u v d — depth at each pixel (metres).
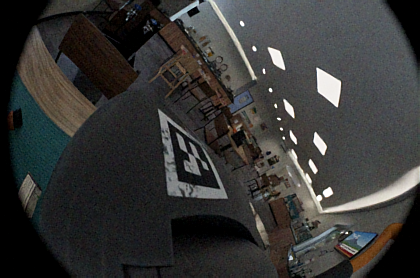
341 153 2.000
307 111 3.026
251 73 6.599
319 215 4.344
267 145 9.293
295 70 2.508
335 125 1.944
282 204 5.810
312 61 1.724
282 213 5.485
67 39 0.178
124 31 0.513
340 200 2.384
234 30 4.529
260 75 5.566
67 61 0.551
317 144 3.193
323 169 3.356
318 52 1.425
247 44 4.408
